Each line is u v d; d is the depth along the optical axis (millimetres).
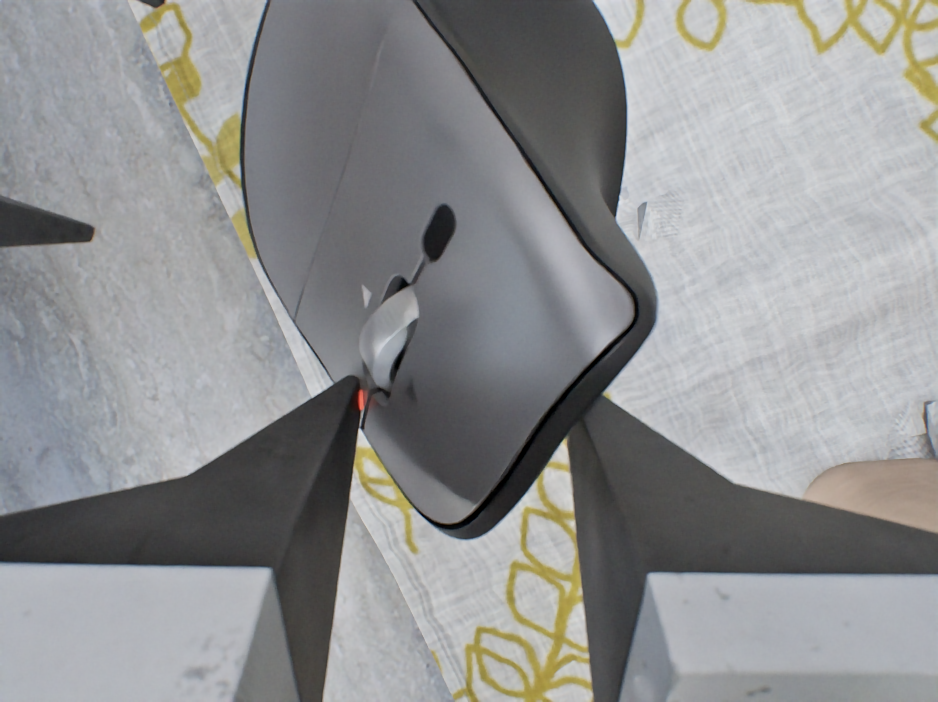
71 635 64
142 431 309
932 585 71
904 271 246
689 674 62
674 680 63
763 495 88
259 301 297
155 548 77
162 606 67
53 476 317
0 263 314
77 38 302
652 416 269
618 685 84
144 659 63
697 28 264
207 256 299
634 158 270
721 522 82
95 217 306
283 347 297
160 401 307
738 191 265
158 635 65
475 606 291
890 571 75
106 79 301
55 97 305
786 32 259
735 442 271
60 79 304
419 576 293
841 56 257
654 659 69
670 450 101
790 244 256
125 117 301
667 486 90
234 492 87
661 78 267
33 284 312
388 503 288
